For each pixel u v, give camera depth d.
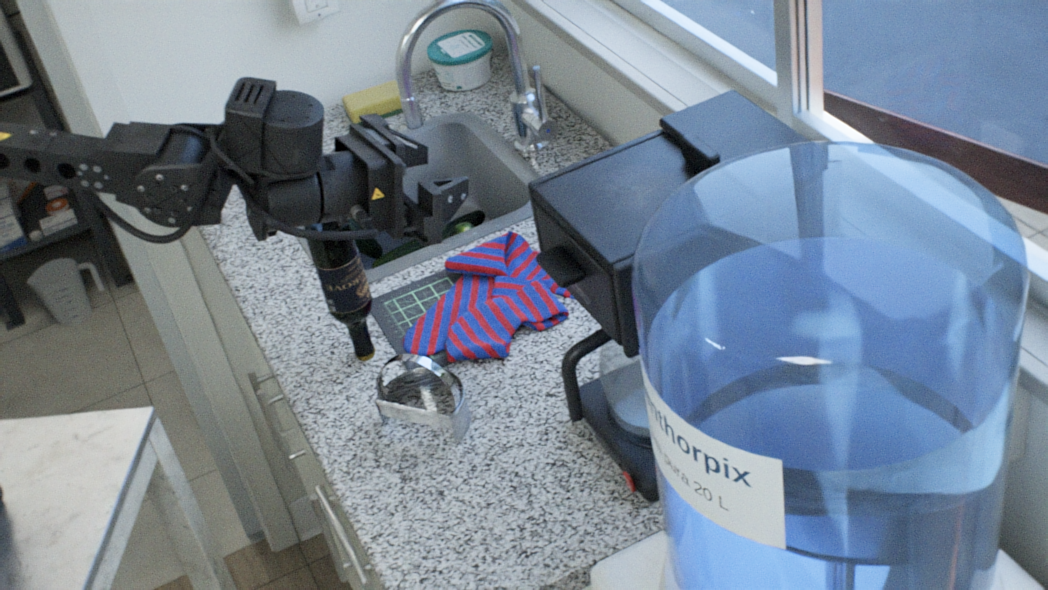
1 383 3.144
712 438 0.856
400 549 1.290
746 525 0.889
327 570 2.479
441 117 1.986
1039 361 1.142
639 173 1.202
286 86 2.049
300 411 1.487
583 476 1.328
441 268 1.668
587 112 1.920
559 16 1.859
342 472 1.394
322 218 1.041
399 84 1.730
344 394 1.498
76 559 1.307
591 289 1.165
